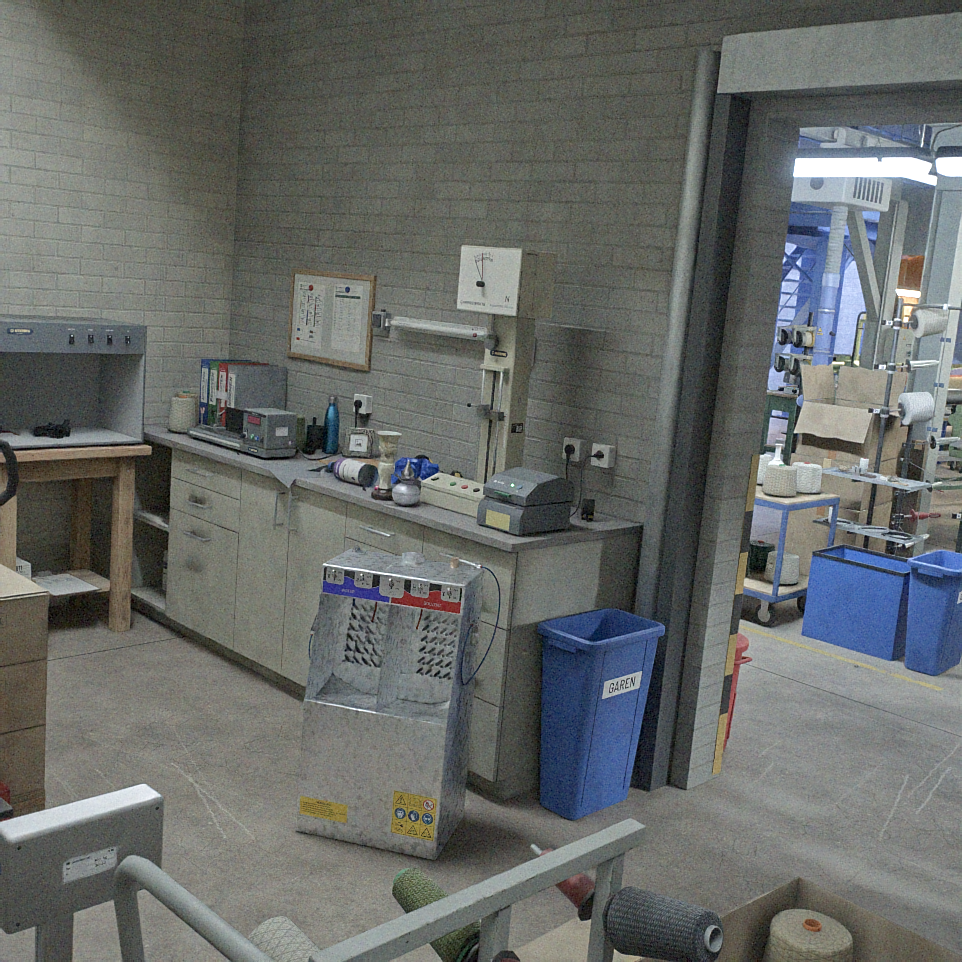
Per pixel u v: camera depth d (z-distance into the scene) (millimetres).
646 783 4086
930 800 4211
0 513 4796
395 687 3629
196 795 3759
